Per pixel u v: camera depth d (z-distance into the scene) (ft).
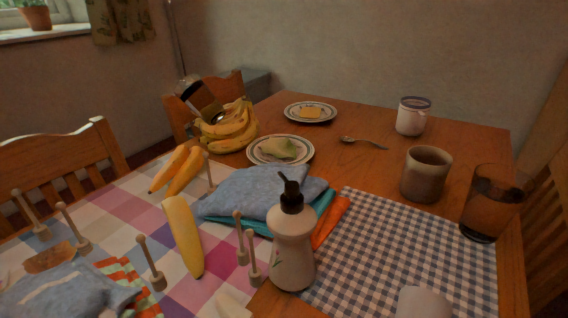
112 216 1.844
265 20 5.766
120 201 1.970
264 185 1.760
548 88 4.019
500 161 2.325
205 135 2.587
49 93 5.483
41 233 1.638
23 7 5.059
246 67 6.577
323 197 1.810
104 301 1.140
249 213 1.588
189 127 8.674
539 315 3.714
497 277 1.431
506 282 1.407
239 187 1.750
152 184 1.913
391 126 2.907
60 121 5.762
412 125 2.637
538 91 4.092
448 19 4.225
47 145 2.084
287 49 5.817
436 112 4.920
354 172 2.225
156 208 1.902
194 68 7.452
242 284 1.416
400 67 4.882
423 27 4.432
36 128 5.458
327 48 5.377
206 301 1.344
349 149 2.527
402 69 4.881
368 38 4.921
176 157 2.075
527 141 4.311
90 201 1.975
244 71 6.254
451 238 1.644
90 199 1.993
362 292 1.370
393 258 1.532
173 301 1.346
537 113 4.217
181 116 2.935
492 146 2.532
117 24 6.085
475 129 2.819
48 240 1.680
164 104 2.802
